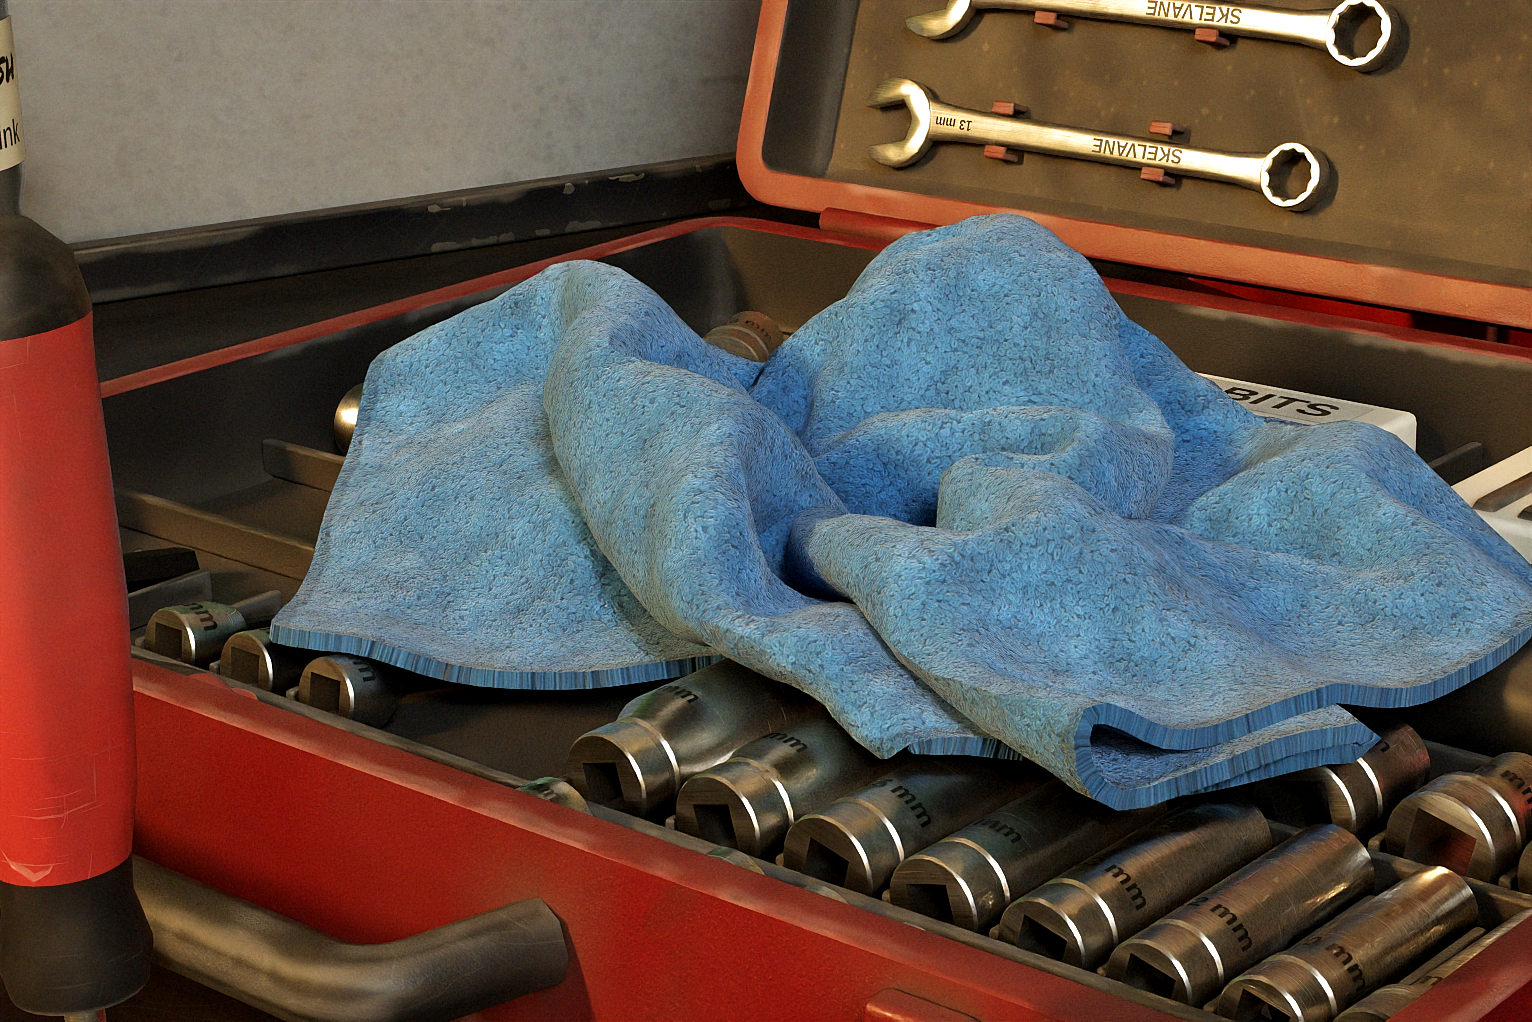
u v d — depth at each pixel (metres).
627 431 0.684
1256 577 0.659
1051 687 0.604
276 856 0.599
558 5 1.244
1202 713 0.597
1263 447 0.735
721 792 0.597
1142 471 0.698
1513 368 0.822
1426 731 0.651
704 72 1.285
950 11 0.989
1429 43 0.888
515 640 0.697
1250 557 0.664
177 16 1.166
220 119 1.186
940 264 0.754
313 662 0.677
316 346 0.876
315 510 0.837
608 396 0.690
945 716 0.607
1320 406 0.843
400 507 0.739
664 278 0.984
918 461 0.708
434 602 0.712
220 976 0.543
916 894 0.573
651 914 0.530
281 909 0.602
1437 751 0.632
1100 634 0.618
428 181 1.236
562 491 0.723
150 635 0.713
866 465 0.711
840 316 0.753
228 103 1.186
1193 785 0.580
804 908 0.511
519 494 0.726
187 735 0.608
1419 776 0.616
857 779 0.613
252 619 0.728
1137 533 0.638
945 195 0.993
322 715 0.666
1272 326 0.869
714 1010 0.526
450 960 0.532
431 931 0.539
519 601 0.707
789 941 0.509
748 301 1.000
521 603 0.707
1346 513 0.678
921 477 0.709
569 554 0.710
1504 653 0.639
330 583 0.722
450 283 1.144
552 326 0.776
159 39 1.165
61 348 0.357
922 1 1.005
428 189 1.237
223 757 0.602
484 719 0.690
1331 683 0.602
